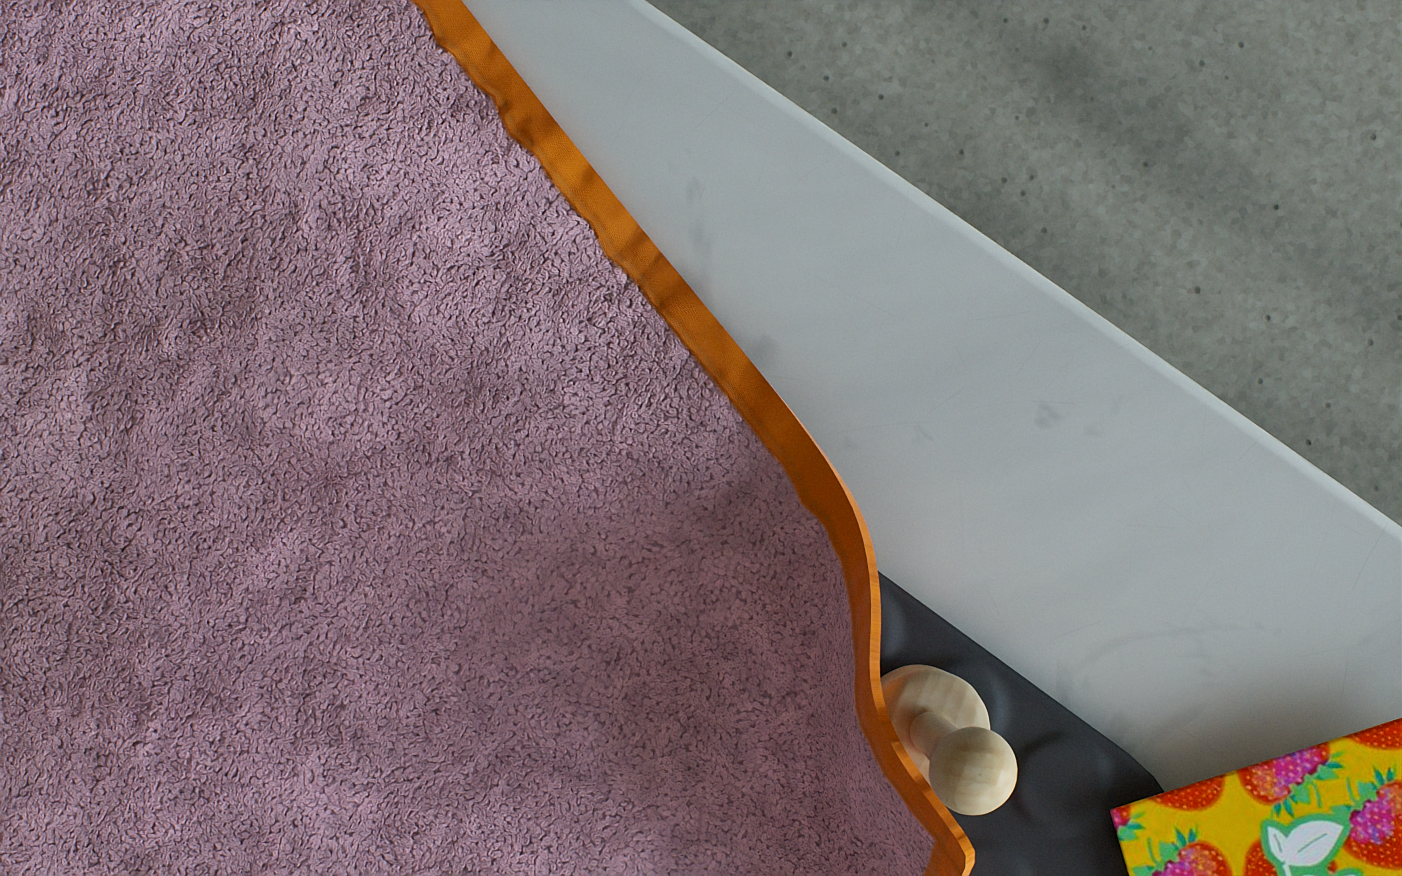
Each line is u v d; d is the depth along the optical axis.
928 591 0.520
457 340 0.516
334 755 0.513
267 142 0.517
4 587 0.514
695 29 1.270
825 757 0.510
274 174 0.517
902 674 0.497
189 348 0.516
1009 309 0.523
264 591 0.514
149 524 0.515
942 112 1.269
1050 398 0.522
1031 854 0.514
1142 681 0.520
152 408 0.515
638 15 0.525
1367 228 1.267
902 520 0.521
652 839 0.512
